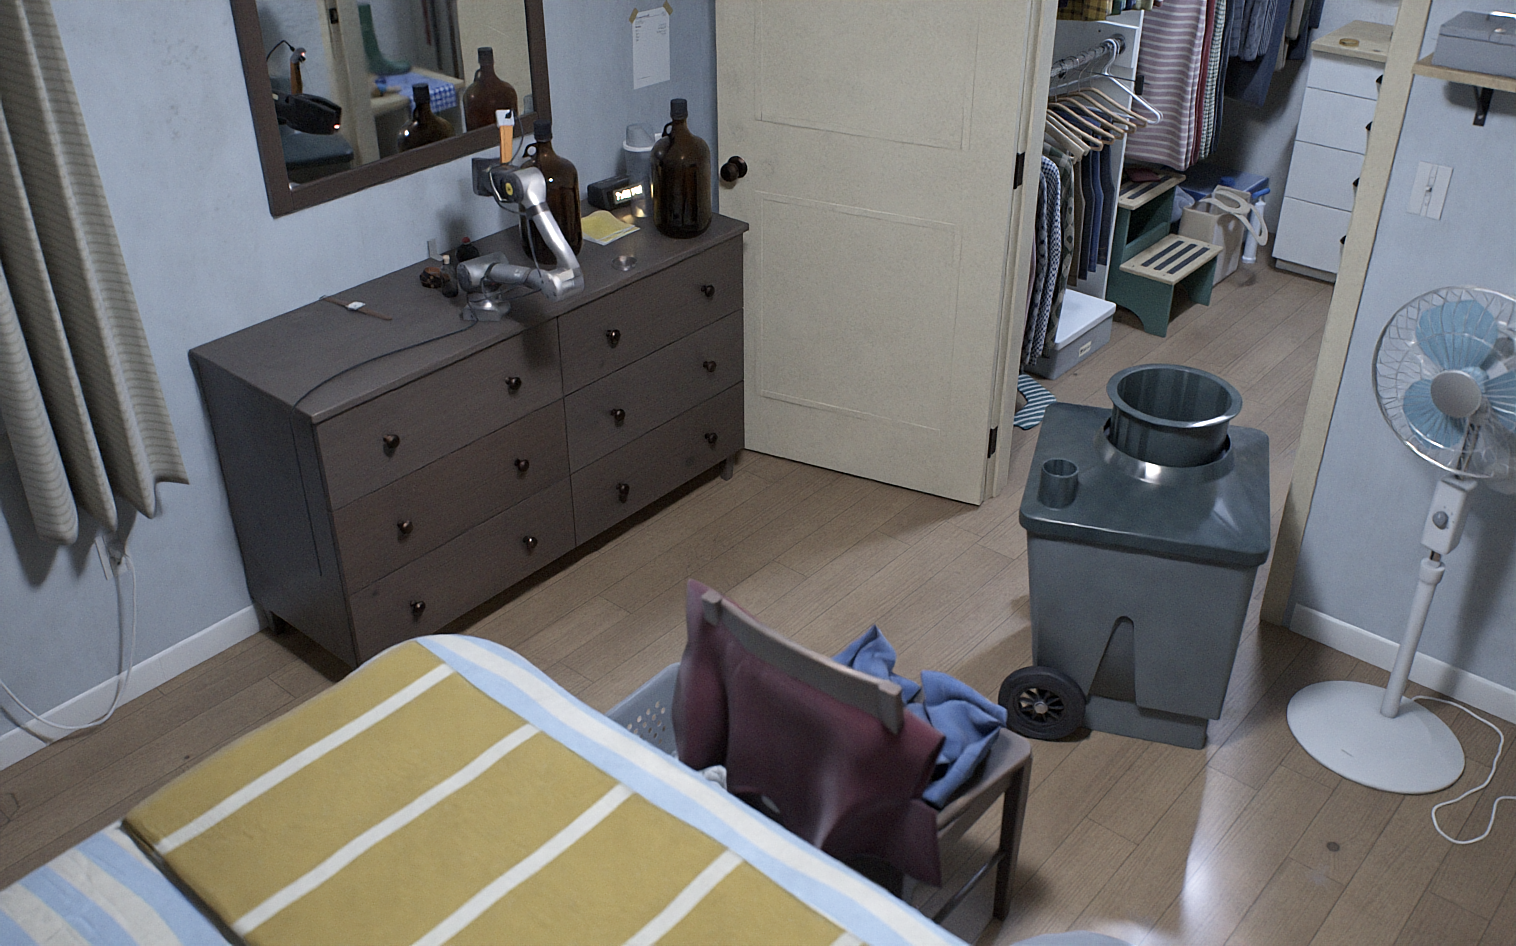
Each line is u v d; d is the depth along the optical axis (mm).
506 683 2517
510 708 2464
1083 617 3158
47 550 3153
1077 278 4662
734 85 3842
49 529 2989
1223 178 5741
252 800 2253
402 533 3262
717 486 4263
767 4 3688
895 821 2270
